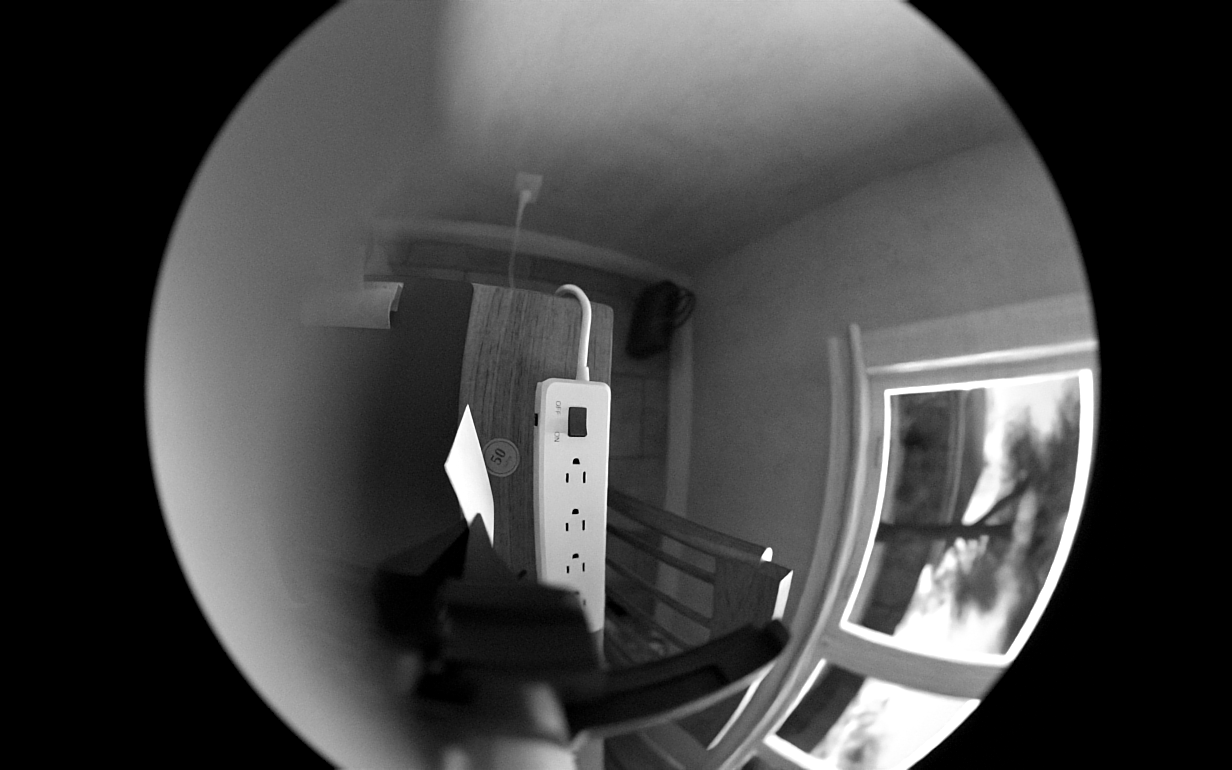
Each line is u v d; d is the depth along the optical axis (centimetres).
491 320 19.7
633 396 110.3
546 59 22.9
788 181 49.3
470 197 60.0
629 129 42.0
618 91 31.8
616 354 108.2
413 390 16.3
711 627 21.3
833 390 53.9
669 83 29.1
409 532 14.9
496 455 19.0
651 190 62.4
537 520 18.2
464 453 11.1
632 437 108.8
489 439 19.0
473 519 9.6
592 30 17.5
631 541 33.8
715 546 21.6
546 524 17.2
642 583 31.5
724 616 19.9
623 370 109.1
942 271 26.8
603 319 24.1
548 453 17.8
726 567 20.4
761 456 74.3
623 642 85.7
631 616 102.0
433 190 53.1
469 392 18.6
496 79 25.2
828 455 54.7
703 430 99.0
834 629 40.4
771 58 18.0
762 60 19.1
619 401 107.4
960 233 19.7
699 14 12.6
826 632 41.8
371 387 14.7
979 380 22.6
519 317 20.7
